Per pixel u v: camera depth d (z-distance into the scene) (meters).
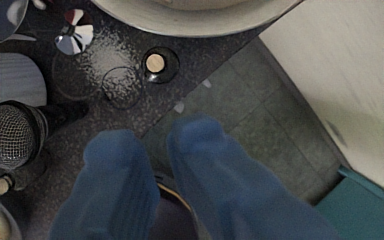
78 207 0.056
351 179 1.274
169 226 0.931
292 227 0.054
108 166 0.066
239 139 1.201
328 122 1.107
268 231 0.053
